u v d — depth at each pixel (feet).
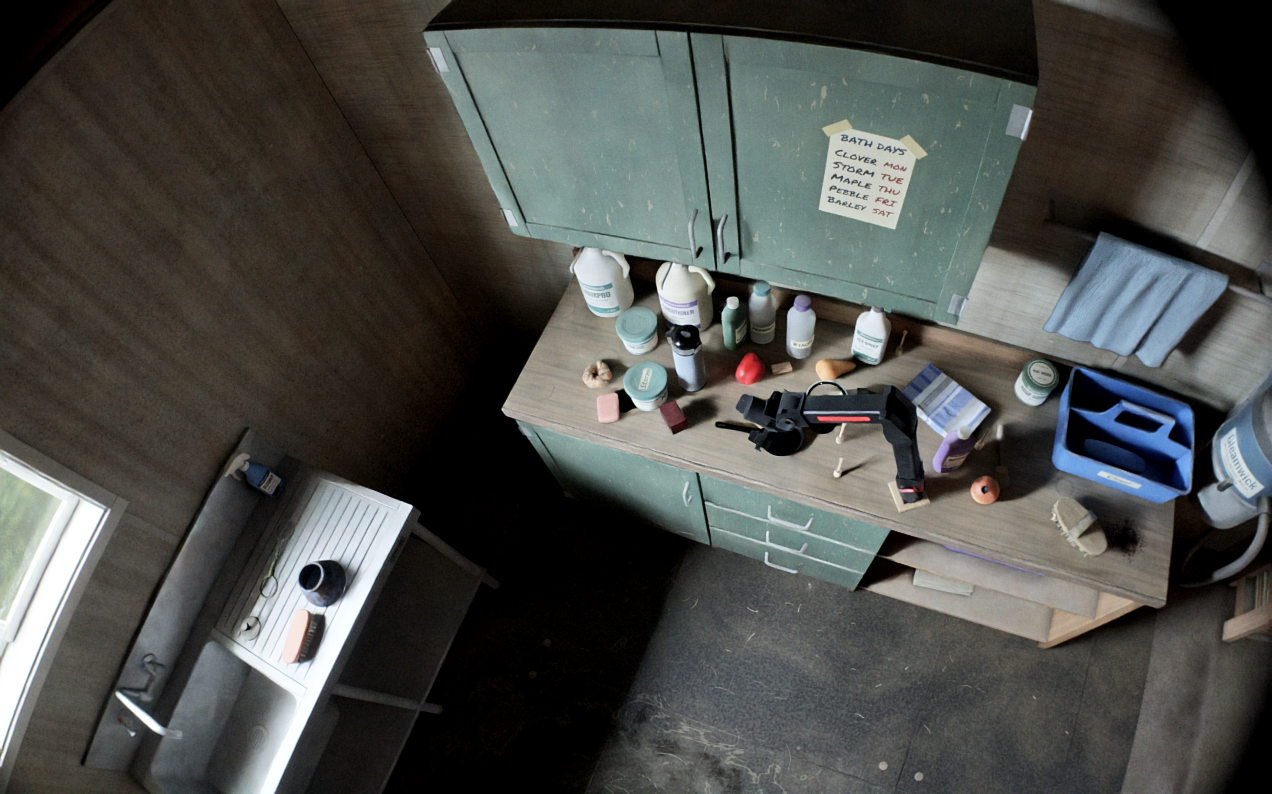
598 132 4.096
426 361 9.182
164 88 4.468
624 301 6.825
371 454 8.636
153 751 5.778
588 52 3.494
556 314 7.147
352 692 6.407
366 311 7.774
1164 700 6.401
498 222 7.278
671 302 6.237
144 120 4.423
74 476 4.752
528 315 9.016
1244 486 4.234
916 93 2.915
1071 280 4.247
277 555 6.503
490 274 8.402
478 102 4.217
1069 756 6.479
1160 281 3.820
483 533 9.410
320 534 6.549
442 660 7.994
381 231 7.575
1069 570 4.885
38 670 4.629
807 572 7.753
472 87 4.100
